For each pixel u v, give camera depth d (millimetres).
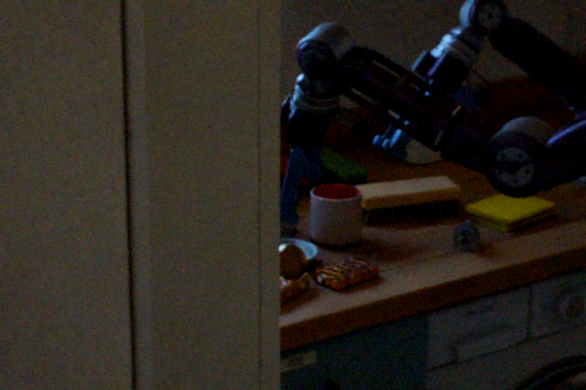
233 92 1245
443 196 2788
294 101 2407
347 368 2511
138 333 1152
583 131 2207
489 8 2641
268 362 1337
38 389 1114
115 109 1088
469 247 2654
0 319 1083
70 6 1049
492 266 2593
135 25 1083
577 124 2213
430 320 2615
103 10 1063
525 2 3322
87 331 1123
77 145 1079
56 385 1121
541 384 2767
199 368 1298
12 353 1095
